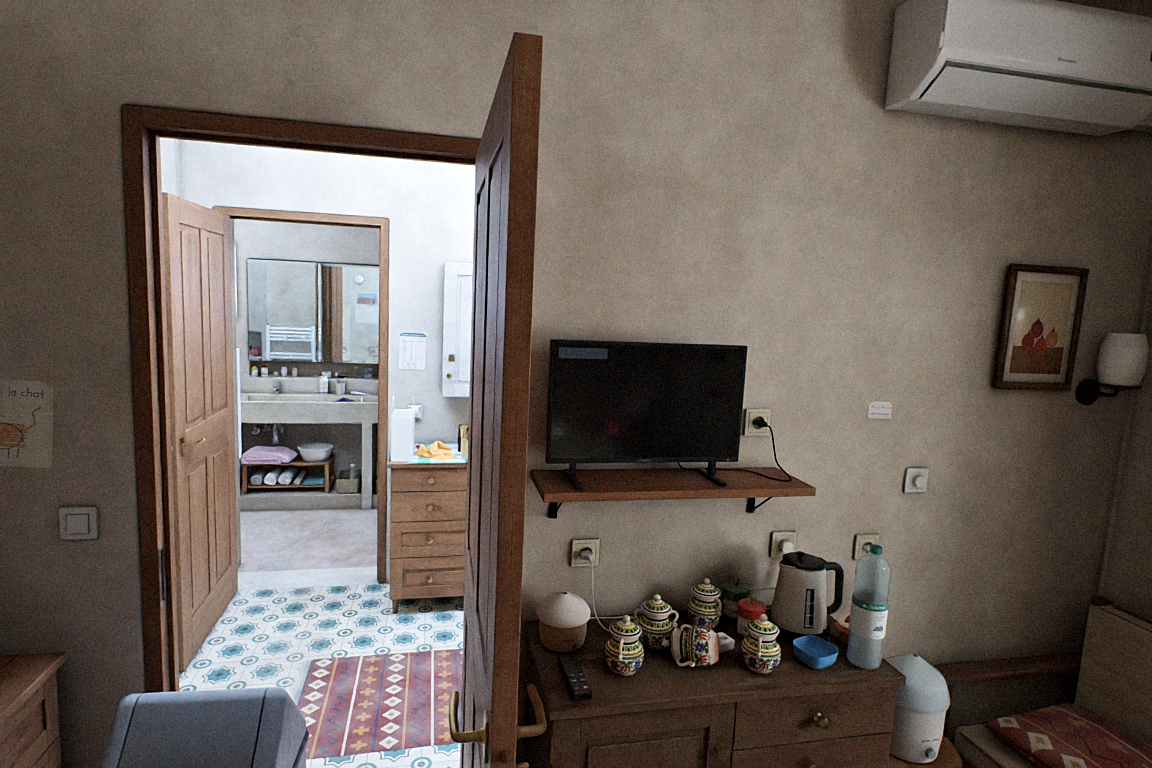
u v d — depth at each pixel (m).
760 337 1.888
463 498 3.423
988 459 2.124
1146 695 1.968
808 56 1.802
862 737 1.661
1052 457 2.180
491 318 1.127
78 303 1.503
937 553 2.132
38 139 1.443
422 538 3.412
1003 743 2.016
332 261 5.170
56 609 1.583
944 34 1.657
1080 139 2.030
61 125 1.449
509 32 1.625
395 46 1.573
